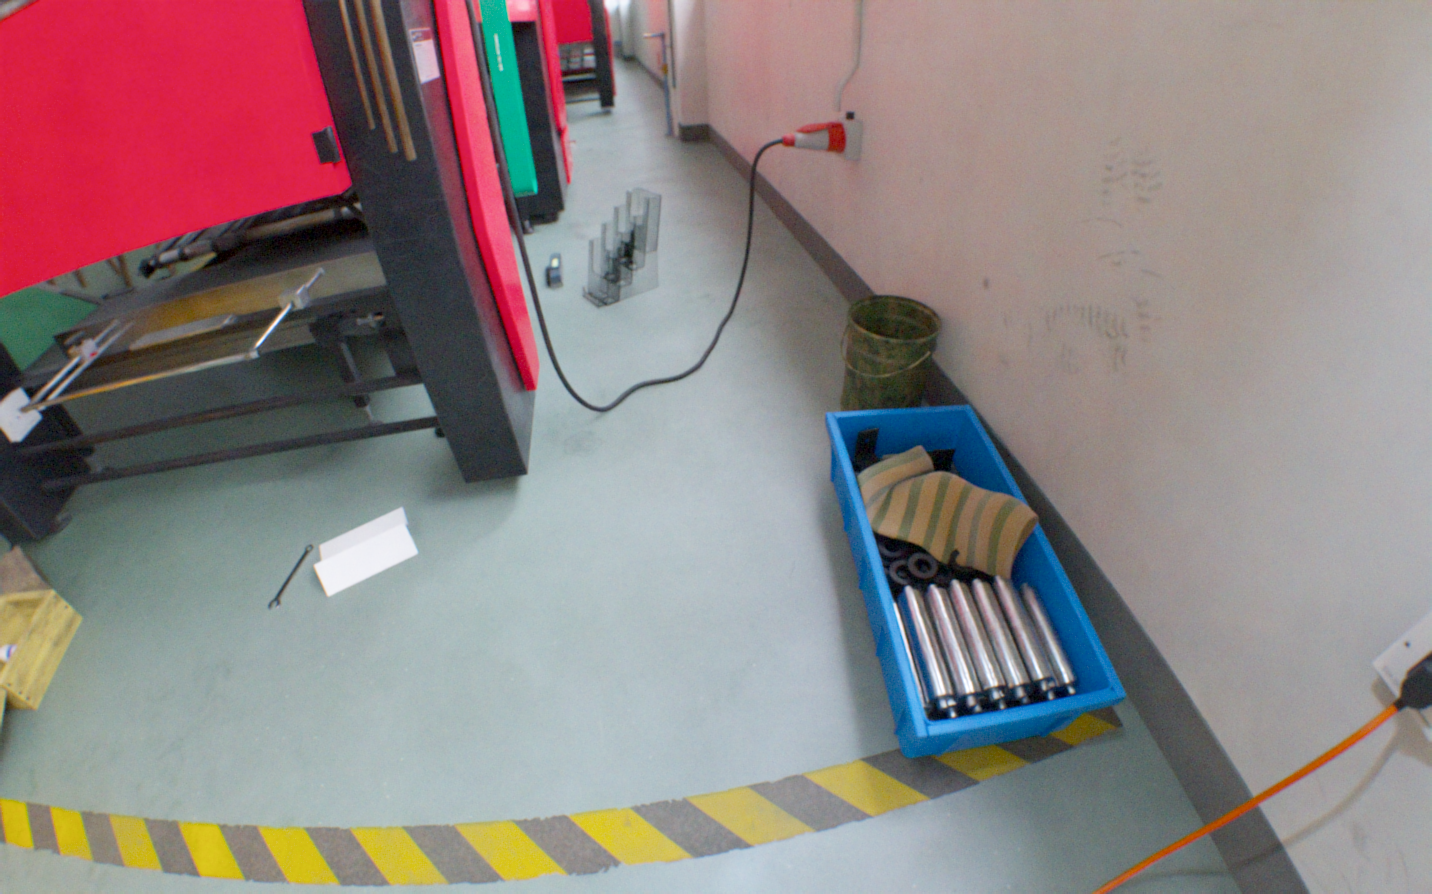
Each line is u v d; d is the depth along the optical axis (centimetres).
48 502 90.6
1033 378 83.7
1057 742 63.1
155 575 87.3
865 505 83.5
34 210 49.7
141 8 41.6
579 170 284.5
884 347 98.9
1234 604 49.9
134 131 49.3
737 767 65.1
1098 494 71.9
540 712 71.3
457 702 72.1
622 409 122.4
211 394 137.3
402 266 72.8
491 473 98.4
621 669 76.3
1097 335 68.4
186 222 57.9
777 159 200.1
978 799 59.2
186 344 89.4
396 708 70.9
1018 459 90.5
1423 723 26.1
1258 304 44.1
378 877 53.0
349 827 57.3
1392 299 30.6
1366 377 34.0
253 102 52.1
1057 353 77.1
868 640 78.0
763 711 70.8
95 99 45.4
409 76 58.3
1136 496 64.7
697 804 61.5
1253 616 47.3
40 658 65.9
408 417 123.7
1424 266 27.4
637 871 55.6
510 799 62.0
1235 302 46.8
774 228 202.5
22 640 63.3
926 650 64.5
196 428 124.8
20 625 72.0
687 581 87.7
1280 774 42.0
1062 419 78.1
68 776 55.1
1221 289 48.2
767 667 75.8
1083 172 64.8
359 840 56.2
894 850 55.8
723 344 141.0
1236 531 49.6
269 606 82.9
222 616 81.2
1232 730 49.1
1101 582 71.8
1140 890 47.3
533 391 116.7
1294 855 38.3
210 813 55.9
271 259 133.5
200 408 132.1
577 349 142.4
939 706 59.9
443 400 87.4
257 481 108.2
